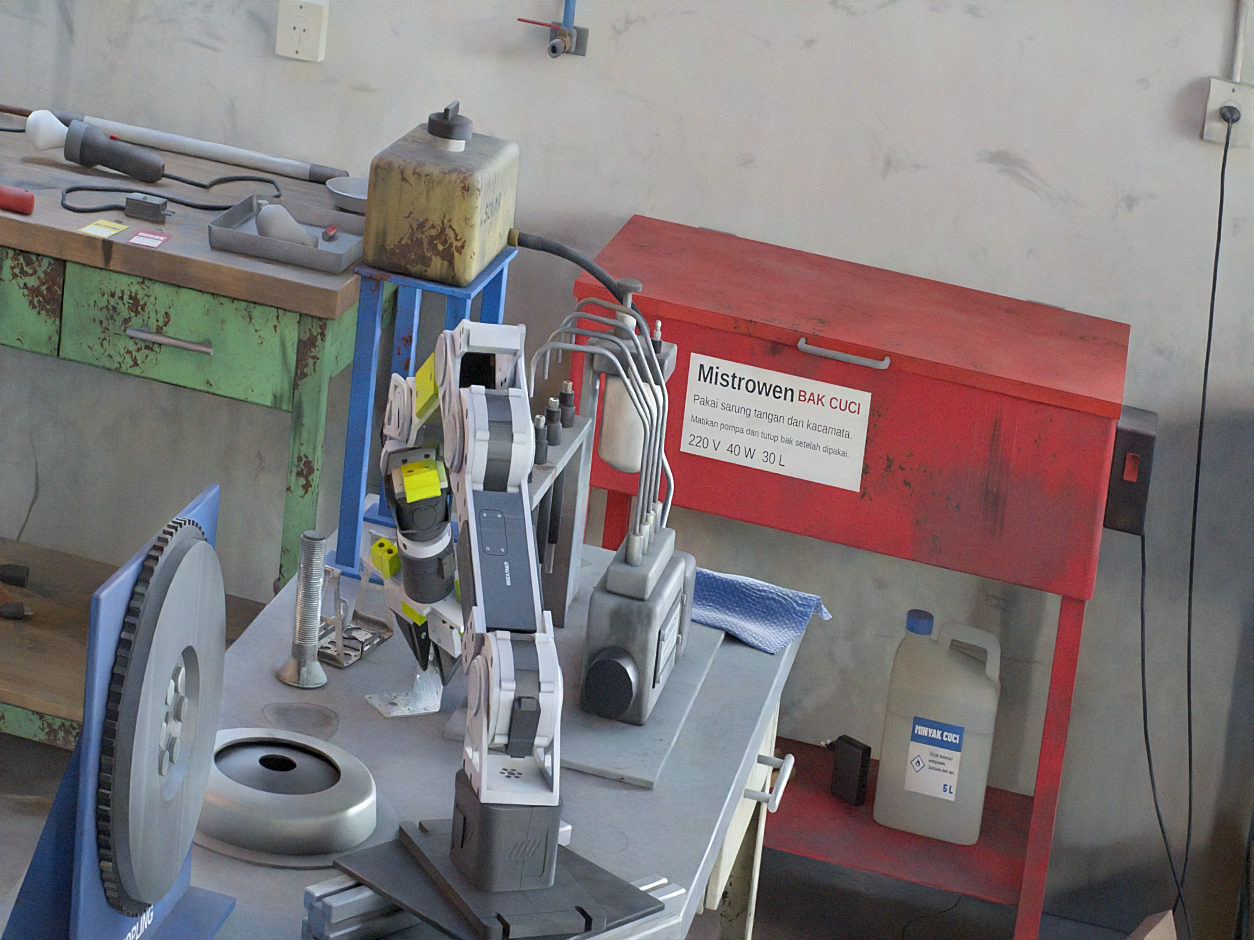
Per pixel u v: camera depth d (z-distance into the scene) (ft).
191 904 9.333
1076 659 16.218
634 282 12.144
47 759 18.170
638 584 11.185
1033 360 16.398
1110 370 16.484
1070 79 17.618
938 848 17.104
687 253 17.299
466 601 9.580
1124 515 16.535
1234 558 17.920
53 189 17.179
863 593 18.385
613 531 18.165
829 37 17.842
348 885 9.363
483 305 12.716
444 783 10.578
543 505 11.569
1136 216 17.682
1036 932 16.522
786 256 17.633
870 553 18.334
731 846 11.849
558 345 10.987
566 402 11.739
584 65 18.147
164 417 19.037
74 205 16.928
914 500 16.202
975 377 16.005
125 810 8.420
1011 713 18.340
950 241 17.916
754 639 12.339
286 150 18.585
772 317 16.302
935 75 17.763
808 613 12.609
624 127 18.166
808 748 18.155
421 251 12.014
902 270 18.000
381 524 12.906
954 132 17.800
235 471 19.009
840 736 17.503
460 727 10.975
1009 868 17.003
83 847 8.342
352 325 16.864
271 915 9.431
